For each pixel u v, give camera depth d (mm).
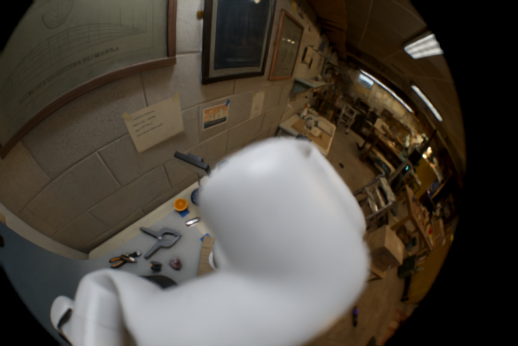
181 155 479
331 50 1533
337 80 2825
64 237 281
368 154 2219
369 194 1060
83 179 310
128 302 51
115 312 64
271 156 65
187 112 508
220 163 788
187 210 695
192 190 784
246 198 58
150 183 574
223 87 557
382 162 2094
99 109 265
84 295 53
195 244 578
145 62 274
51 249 183
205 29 314
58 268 151
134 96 326
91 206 376
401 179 826
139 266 455
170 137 519
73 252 318
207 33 328
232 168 68
